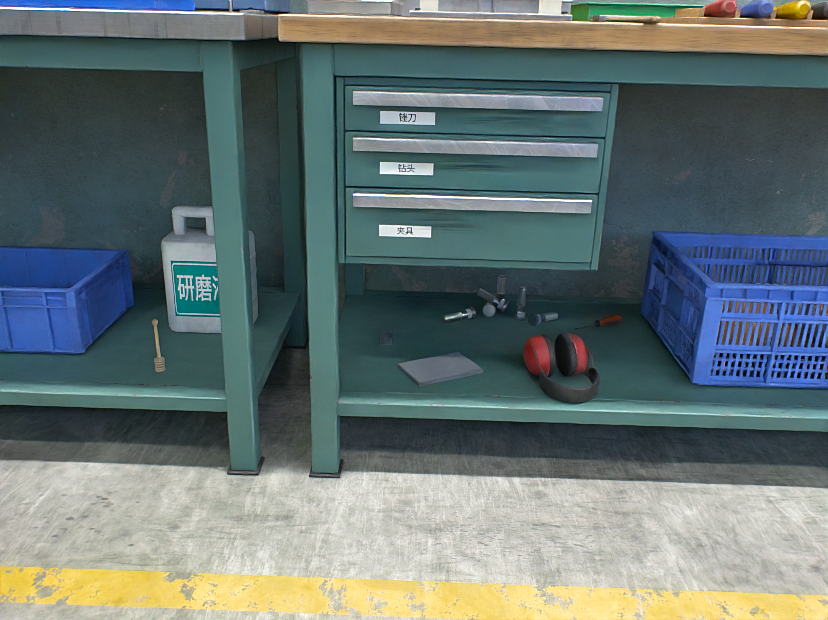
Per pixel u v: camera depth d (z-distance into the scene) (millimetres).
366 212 1288
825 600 1177
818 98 1834
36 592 1153
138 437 1584
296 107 1811
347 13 1181
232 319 1351
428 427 1652
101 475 1450
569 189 1265
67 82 1865
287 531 1305
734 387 1513
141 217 1983
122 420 1649
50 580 1178
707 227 1956
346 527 1319
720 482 1478
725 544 1300
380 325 1778
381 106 1224
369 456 1536
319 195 1267
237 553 1248
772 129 1863
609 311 1903
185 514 1343
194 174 1939
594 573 1223
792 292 1437
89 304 1618
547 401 1438
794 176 1903
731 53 1176
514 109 1221
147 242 2008
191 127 1897
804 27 1128
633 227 1960
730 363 1496
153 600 1143
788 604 1167
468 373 1529
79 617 1107
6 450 1525
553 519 1354
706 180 1912
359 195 1253
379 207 1284
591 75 1192
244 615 1118
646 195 1930
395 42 1149
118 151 1923
